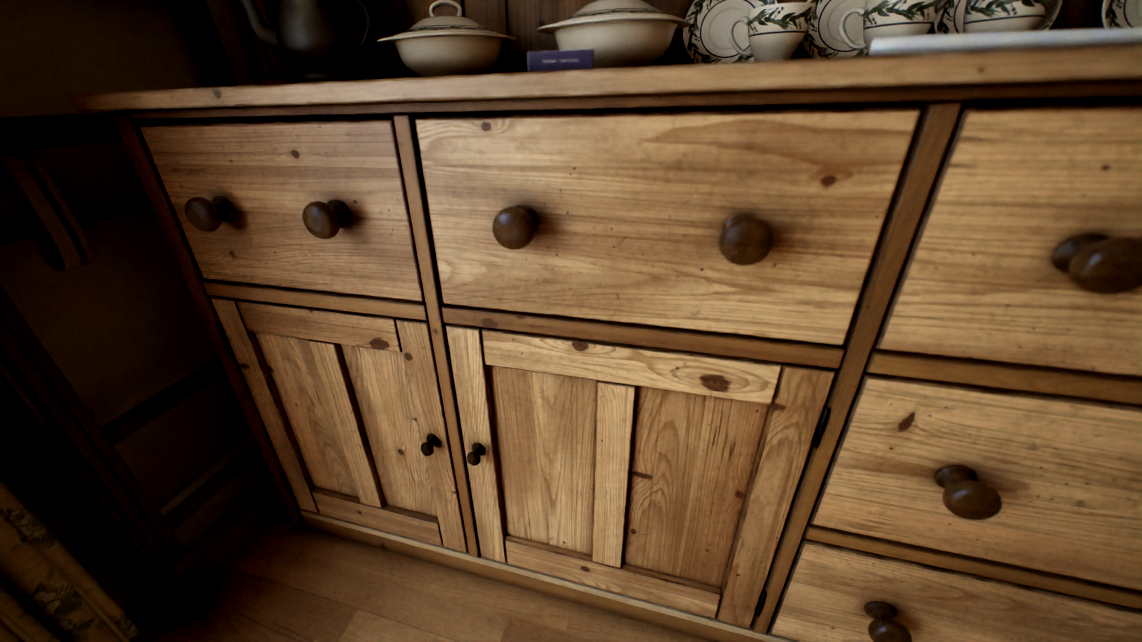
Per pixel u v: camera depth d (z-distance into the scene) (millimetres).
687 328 536
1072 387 445
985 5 537
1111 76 322
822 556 639
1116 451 462
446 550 912
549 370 624
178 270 930
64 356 762
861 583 641
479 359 651
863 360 491
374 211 586
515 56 849
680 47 768
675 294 521
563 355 605
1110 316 410
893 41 452
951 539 566
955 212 408
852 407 526
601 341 585
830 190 428
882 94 382
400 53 719
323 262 652
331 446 881
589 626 835
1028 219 395
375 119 530
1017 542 542
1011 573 561
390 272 625
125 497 743
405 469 846
